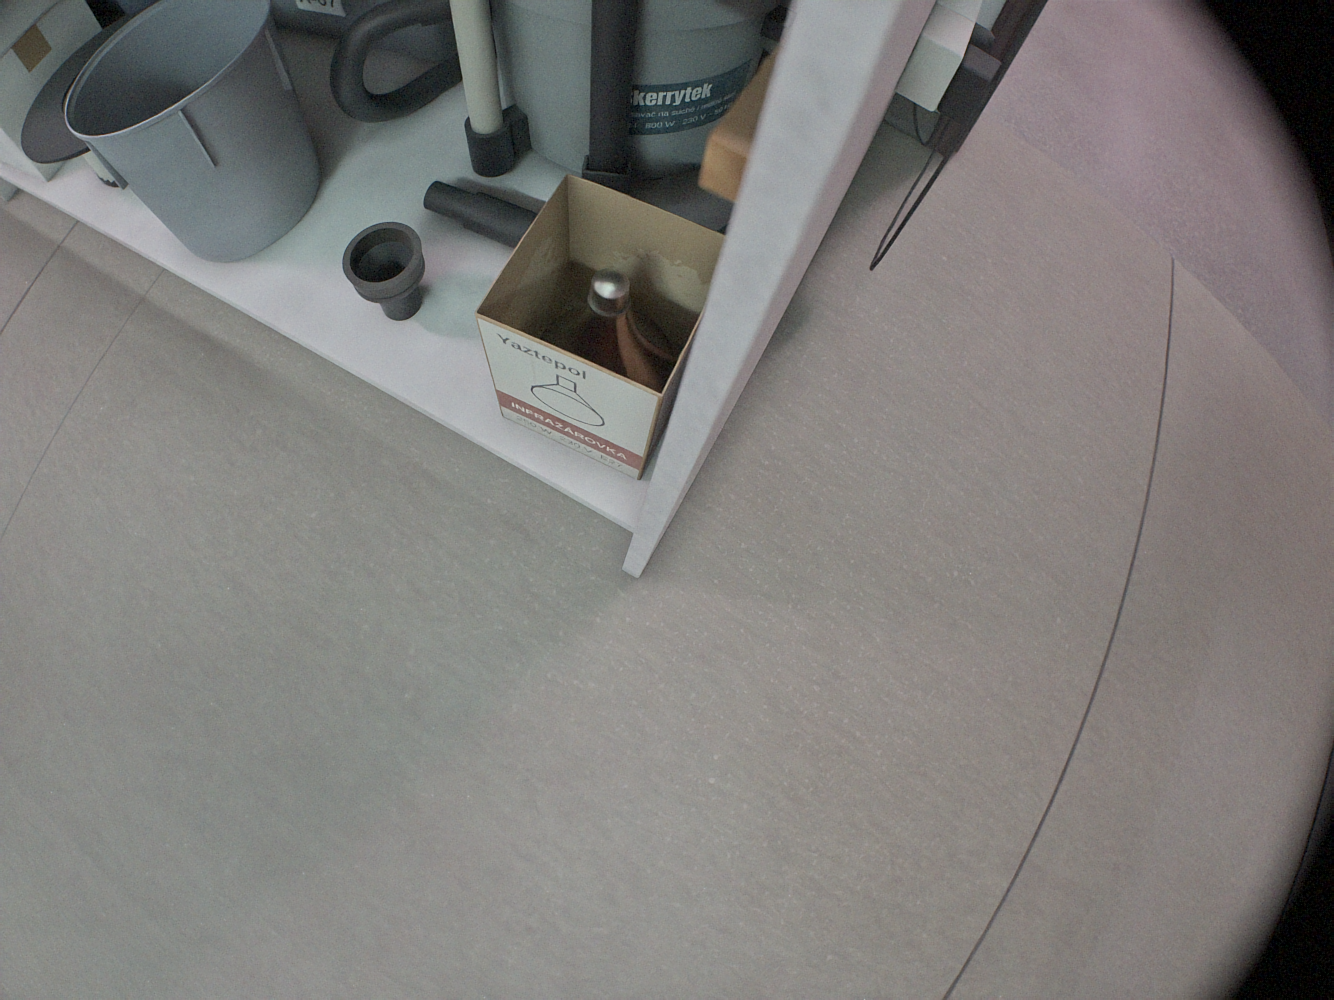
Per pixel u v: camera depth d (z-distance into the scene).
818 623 0.685
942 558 0.700
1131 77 0.933
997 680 0.670
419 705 0.664
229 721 0.656
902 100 0.795
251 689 0.664
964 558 0.700
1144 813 0.627
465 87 0.568
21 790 0.624
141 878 0.610
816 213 0.186
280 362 0.746
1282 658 0.665
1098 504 0.716
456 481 0.715
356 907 0.615
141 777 0.637
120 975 0.576
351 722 0.659
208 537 0.699
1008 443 0.731
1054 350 0.762
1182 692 0.660
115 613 0.678
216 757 0.646
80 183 0.718
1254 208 0.873
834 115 0.123
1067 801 0.636
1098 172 0.848
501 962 0.605
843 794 0.645
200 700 0.660
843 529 0.707
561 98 0.577
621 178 0.614
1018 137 0.852
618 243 0.541
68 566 0.689
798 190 0.150
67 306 0.771
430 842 0.633
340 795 0.642
